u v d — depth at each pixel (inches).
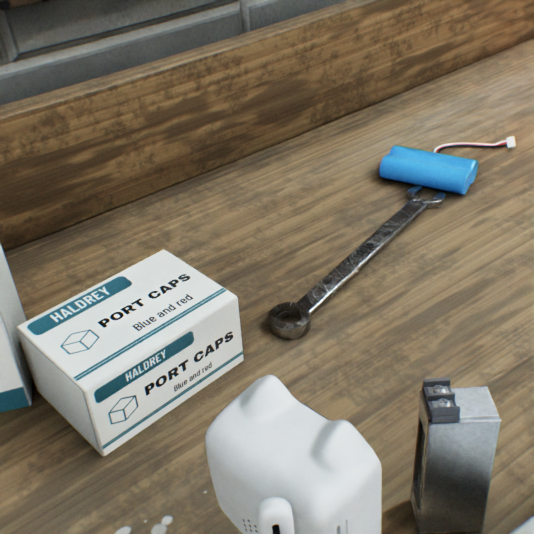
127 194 23.17
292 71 25.07
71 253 21.32
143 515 14.12
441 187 22.71
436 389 12.02
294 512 8.75
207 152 24.38
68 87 21.07
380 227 21.20
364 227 21.64
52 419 16.20
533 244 20.52
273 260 20.54
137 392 15.13
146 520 14.03
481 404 12.05
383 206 22.51
